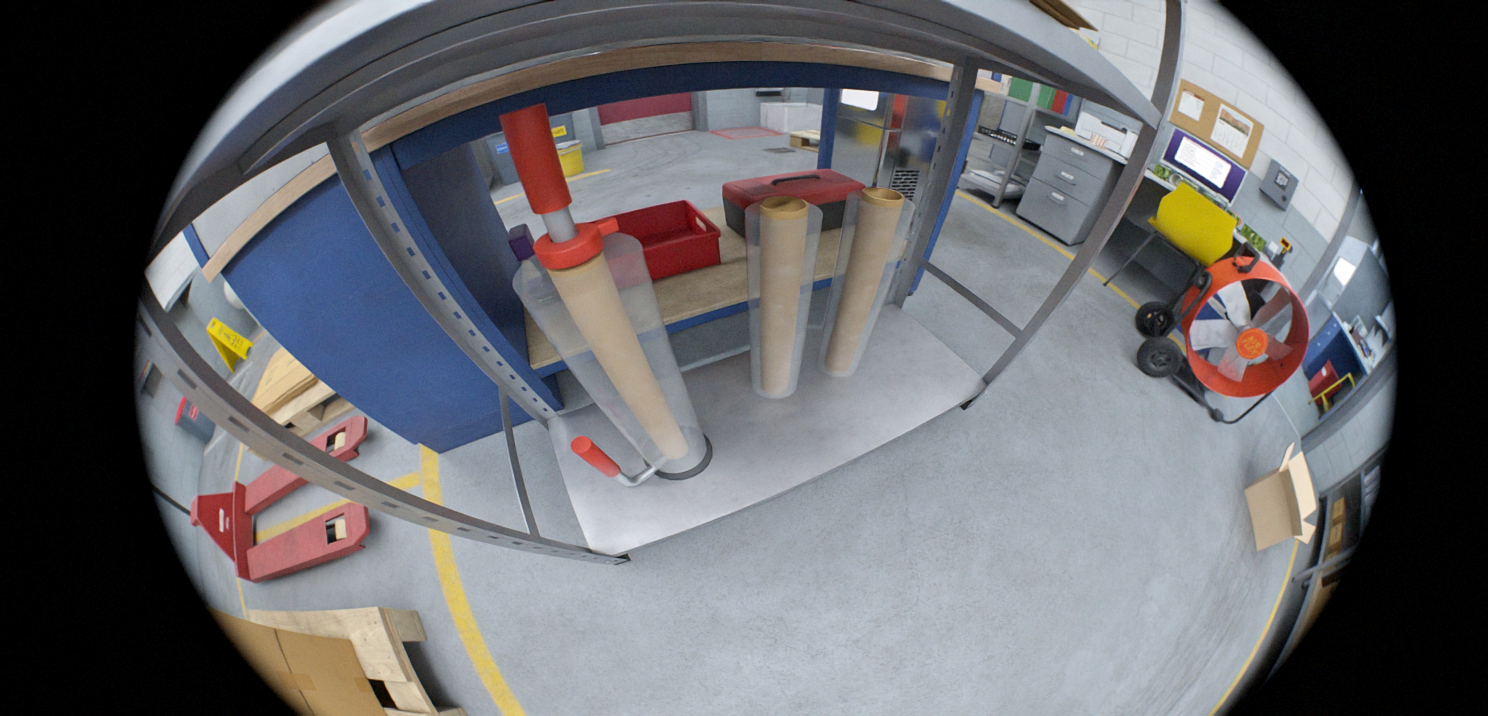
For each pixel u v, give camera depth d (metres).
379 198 0.307
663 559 0.676
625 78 0.370
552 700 0.398
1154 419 0.877
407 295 0.455
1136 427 0.862
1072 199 1.453
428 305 0.405
